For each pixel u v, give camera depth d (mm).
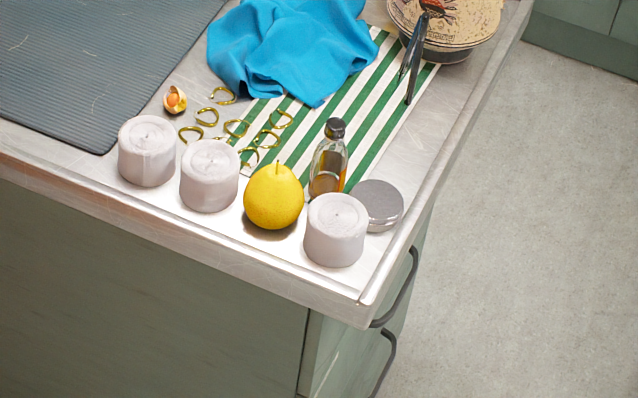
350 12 1638
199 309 1563
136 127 1454
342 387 1828
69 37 1611
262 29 1605
